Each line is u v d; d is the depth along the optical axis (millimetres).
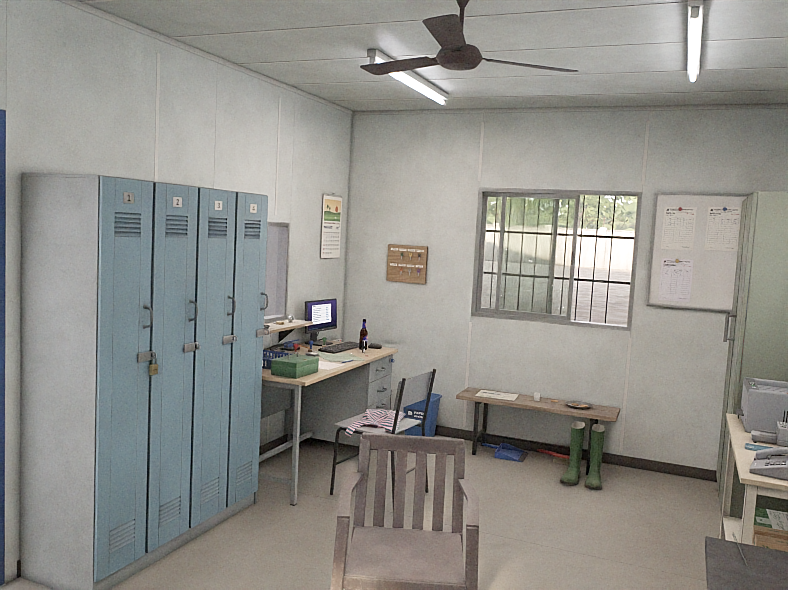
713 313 4883
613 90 4513
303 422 5161
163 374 3278
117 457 3048
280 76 4618
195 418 3524
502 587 3303
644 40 3361
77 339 2943
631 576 3478
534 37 3407
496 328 5483
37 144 3075
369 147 5800
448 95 4910
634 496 4575
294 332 5259
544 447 5393
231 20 3388
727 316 4250
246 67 4402
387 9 3092
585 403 5141
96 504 2966
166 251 3227
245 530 3769
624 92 4556
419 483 2884
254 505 4108
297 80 4717
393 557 2610
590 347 5218
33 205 2992
